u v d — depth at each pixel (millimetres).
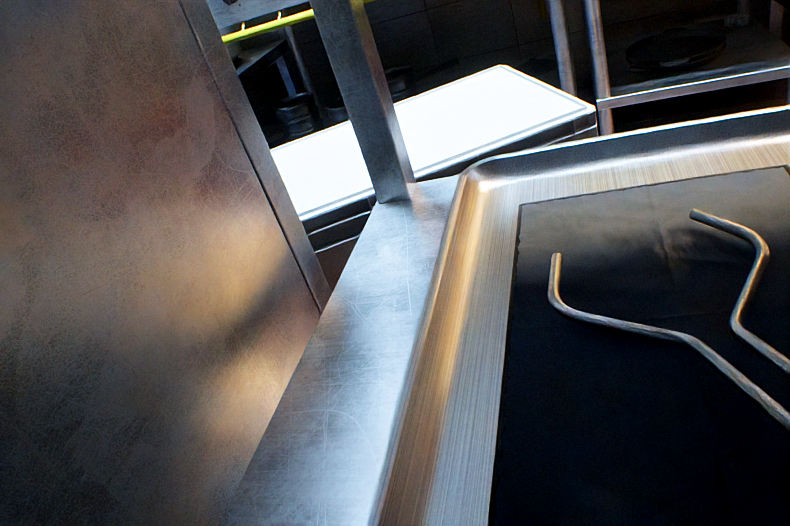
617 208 466
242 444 440
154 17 399
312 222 928
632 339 346
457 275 444
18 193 288
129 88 370
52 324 299
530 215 496
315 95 2349
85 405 313
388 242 561
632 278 391
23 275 286
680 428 287
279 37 2358
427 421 333
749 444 268
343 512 324
